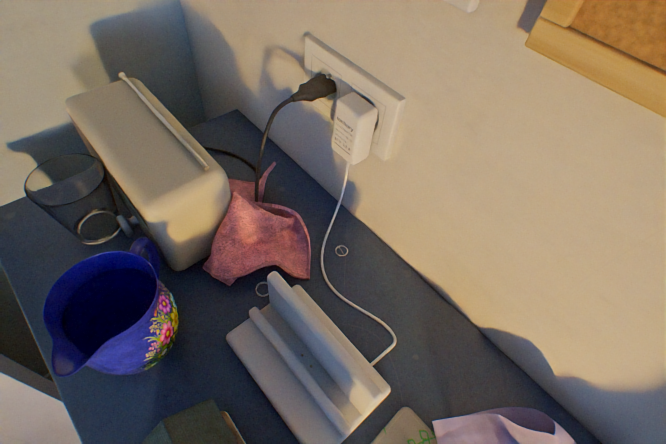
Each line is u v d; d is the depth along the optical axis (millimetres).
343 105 410
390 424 407
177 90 786
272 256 482
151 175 412
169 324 382
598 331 354
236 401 411
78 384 407
